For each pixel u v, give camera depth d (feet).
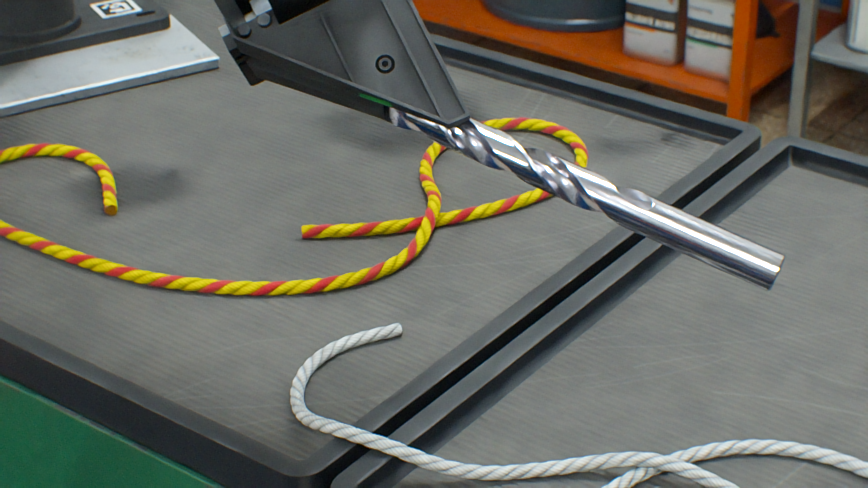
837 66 11.431
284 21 2.402
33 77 3.919
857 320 3.033
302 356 2.963
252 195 3.474
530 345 2.903
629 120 3.744
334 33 2.364
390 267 3.180
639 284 3.147
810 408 2.806
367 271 3.160
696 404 2.821
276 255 3.264
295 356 2.963
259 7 2.377
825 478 2.646
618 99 3.767
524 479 2.656
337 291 3.147
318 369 2.927
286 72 2.426
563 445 2.730
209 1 4.384
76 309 3.108
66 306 3.117
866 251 3.240
